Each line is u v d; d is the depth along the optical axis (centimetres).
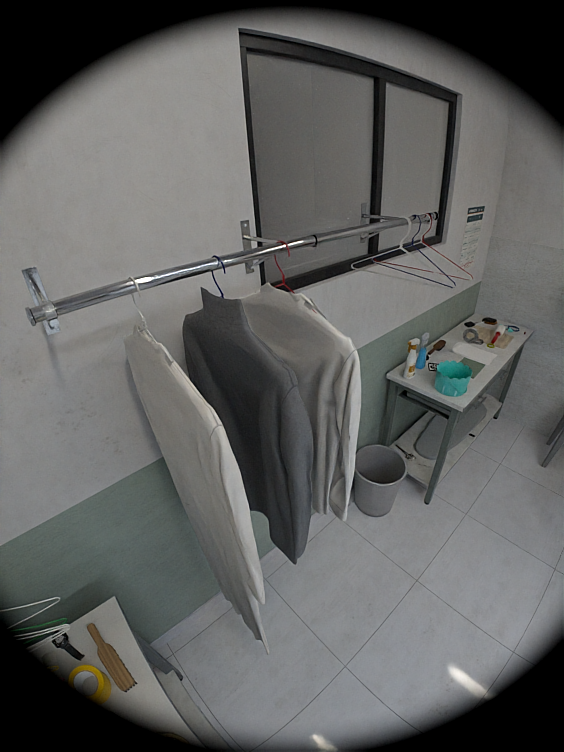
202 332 78.6
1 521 79.3
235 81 76.9
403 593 169.9
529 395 259.6
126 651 83.2
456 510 210.9
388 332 181.2
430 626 154.0
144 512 113.7
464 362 198.8
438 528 201.3
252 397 80.0
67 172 62.6
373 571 182.0
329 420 84.5
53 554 94.2
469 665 135.3
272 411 66.3
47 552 92.5
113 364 86.9
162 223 81.1
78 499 94.1
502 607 156.4
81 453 89.7
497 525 198.3
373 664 142.0
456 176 168.5
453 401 169.3
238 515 60.6
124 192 72.1
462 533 196.6
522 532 191.8
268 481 84.7
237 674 141.4
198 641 154.5
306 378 84.7
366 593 171.8
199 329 79.3
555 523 193.4
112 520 105.4
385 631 154.5
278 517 91.7
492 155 189.7
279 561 190.7
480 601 161.1
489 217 220.0
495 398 278.1
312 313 73.3
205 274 95.0
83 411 85.9
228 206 91.3
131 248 78.5
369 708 125.6
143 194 75.1
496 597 161.5
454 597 164.9
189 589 149.9
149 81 64.4
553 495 211.4
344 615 162.9
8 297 64.3
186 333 86.1
